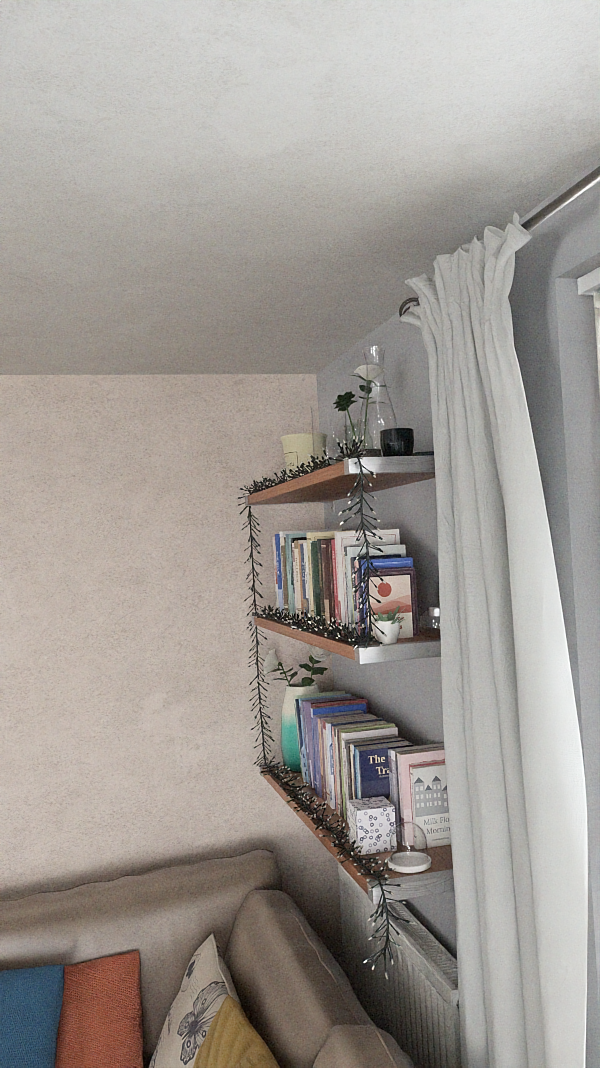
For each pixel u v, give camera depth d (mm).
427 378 2006
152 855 2701
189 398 2774
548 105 1162
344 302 2051
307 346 2479
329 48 1001
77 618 2665
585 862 1279
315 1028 1718
